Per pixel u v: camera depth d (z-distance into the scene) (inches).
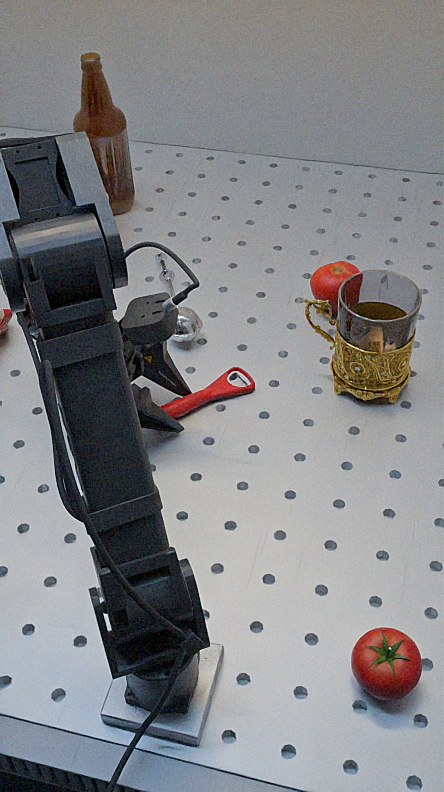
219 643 30.55
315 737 28.15
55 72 52.98
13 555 33.39
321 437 37.12
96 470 24.66
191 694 28.36
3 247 23.11
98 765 27.85
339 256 45.98
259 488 35.30
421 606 31.34
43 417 38.44
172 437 37.38
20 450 37.12
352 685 29.33
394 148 50.79
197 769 27.67
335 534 33.62
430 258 45.61
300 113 50.75
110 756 28.04
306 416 38.00
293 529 33.84
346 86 48.89
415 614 31.12
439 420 37.61
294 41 47.85
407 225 47.74
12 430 37.95
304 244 46.81
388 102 48.93
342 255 46.03
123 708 28.40
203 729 28.35
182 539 33.67
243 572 32.55
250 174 51.86
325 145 51.78
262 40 48.27
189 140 53.91
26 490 35.59
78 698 29.31
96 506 24.84
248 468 36.05
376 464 36.00
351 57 47.67
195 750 27.97
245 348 41.51
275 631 30.81
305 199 49.83
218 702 29.06
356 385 37.84
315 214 48.75
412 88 48.02
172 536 33.78
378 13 45.67
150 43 50.08
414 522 33.91
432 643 30.32
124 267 23.91
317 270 41.97
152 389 39.45
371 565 32.60
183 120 53.03
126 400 24.56
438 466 35.83
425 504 34.50
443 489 34.99
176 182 51.49
